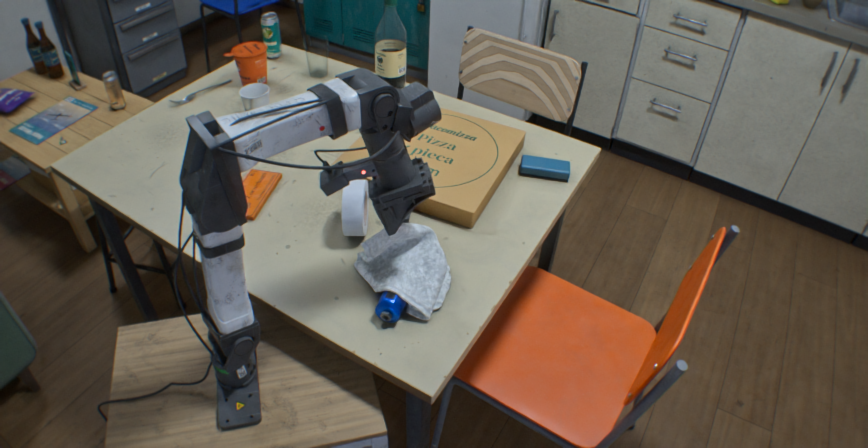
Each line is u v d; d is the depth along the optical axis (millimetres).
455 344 920
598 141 2694
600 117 2562
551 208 1191
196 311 1859
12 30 2559
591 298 1399
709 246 1103
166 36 2845
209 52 3354
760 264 2156
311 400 909
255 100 1317
